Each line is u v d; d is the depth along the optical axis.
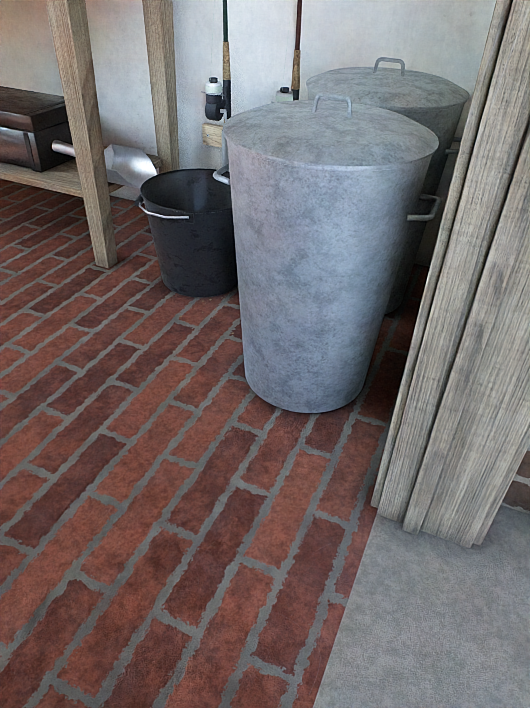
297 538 0.845
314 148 0.746
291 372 1.001
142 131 1.720
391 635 0.732
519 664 0.709
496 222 0.559
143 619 0.736
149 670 0.686
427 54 1.289
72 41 1.157
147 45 1.461
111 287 1.420
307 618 0.746
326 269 0.844
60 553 0.810
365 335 0.975
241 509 0.884
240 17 1.413
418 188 0.832
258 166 0.780
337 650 0.714
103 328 1.272
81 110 1.246
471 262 0.593
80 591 0.764
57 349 1.202
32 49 1.718
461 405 0.687
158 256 1.376
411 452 0.781
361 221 0.795
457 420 0.702
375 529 0.864
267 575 0.794
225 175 1.431
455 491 0.788
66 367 1.154
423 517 0.828
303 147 0.749
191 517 0.868
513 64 0.480
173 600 0.759
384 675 0.692
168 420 1.040
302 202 0.777
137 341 1.237
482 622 0.751
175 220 1.243
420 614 0.757
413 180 0.800
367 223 0.801
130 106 1.688
